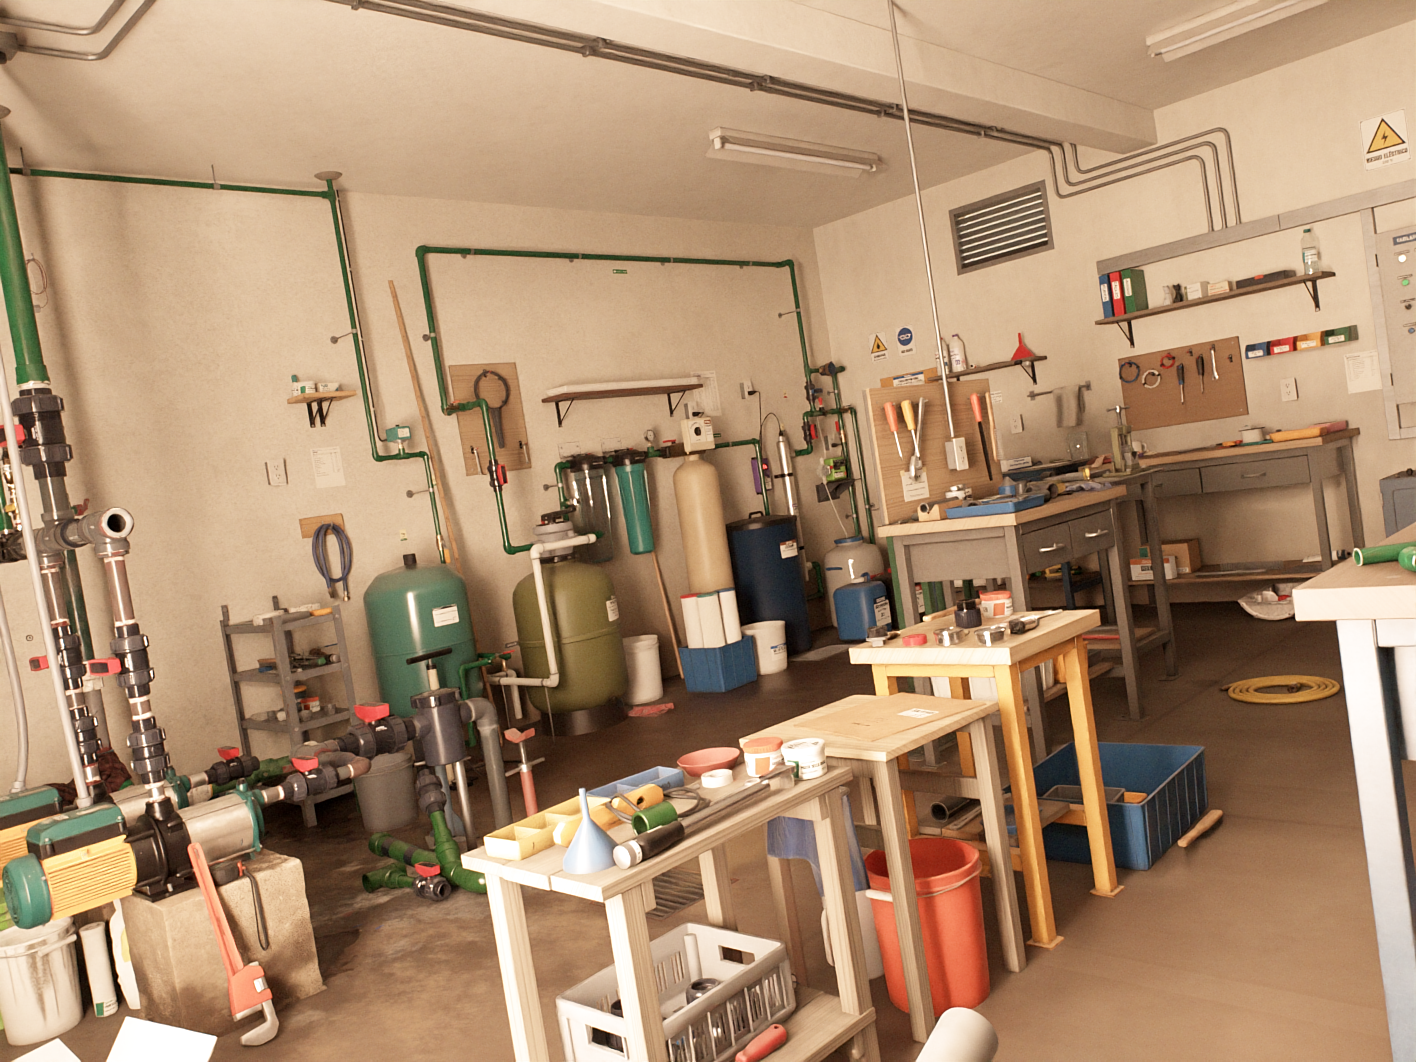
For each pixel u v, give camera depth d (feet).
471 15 11.700
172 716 14.919
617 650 17.726
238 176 15.843
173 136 13.981
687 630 19.439
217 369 15.693
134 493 14.798
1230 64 17.833
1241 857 8.873
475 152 16.401
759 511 22.109
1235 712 12.989
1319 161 18.168
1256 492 19.559
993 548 11.865
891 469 12.623
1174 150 19.709
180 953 8.347
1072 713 8.562
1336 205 17.853
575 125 15.898
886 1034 7.016
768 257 24.245
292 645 15.994
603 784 14.163
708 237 22.960
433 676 15.131
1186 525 20.485
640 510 20.223
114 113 13.000
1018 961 7.543
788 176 20.495
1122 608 13.213
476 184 17.993
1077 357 21.481
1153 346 20.445
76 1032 8.987
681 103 15.666
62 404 9.607
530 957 6.041
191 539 15.267
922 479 13.035
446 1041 7.841
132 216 15.050
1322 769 10.611
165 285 15.283
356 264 17.326
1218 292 19.041
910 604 12.572
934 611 16.406
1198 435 20.110
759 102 16.138
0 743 13.511
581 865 5.347
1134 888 8.604
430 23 11.934
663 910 9.702
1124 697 14.471
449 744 11.675
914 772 7.977
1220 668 15.231
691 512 20.598
